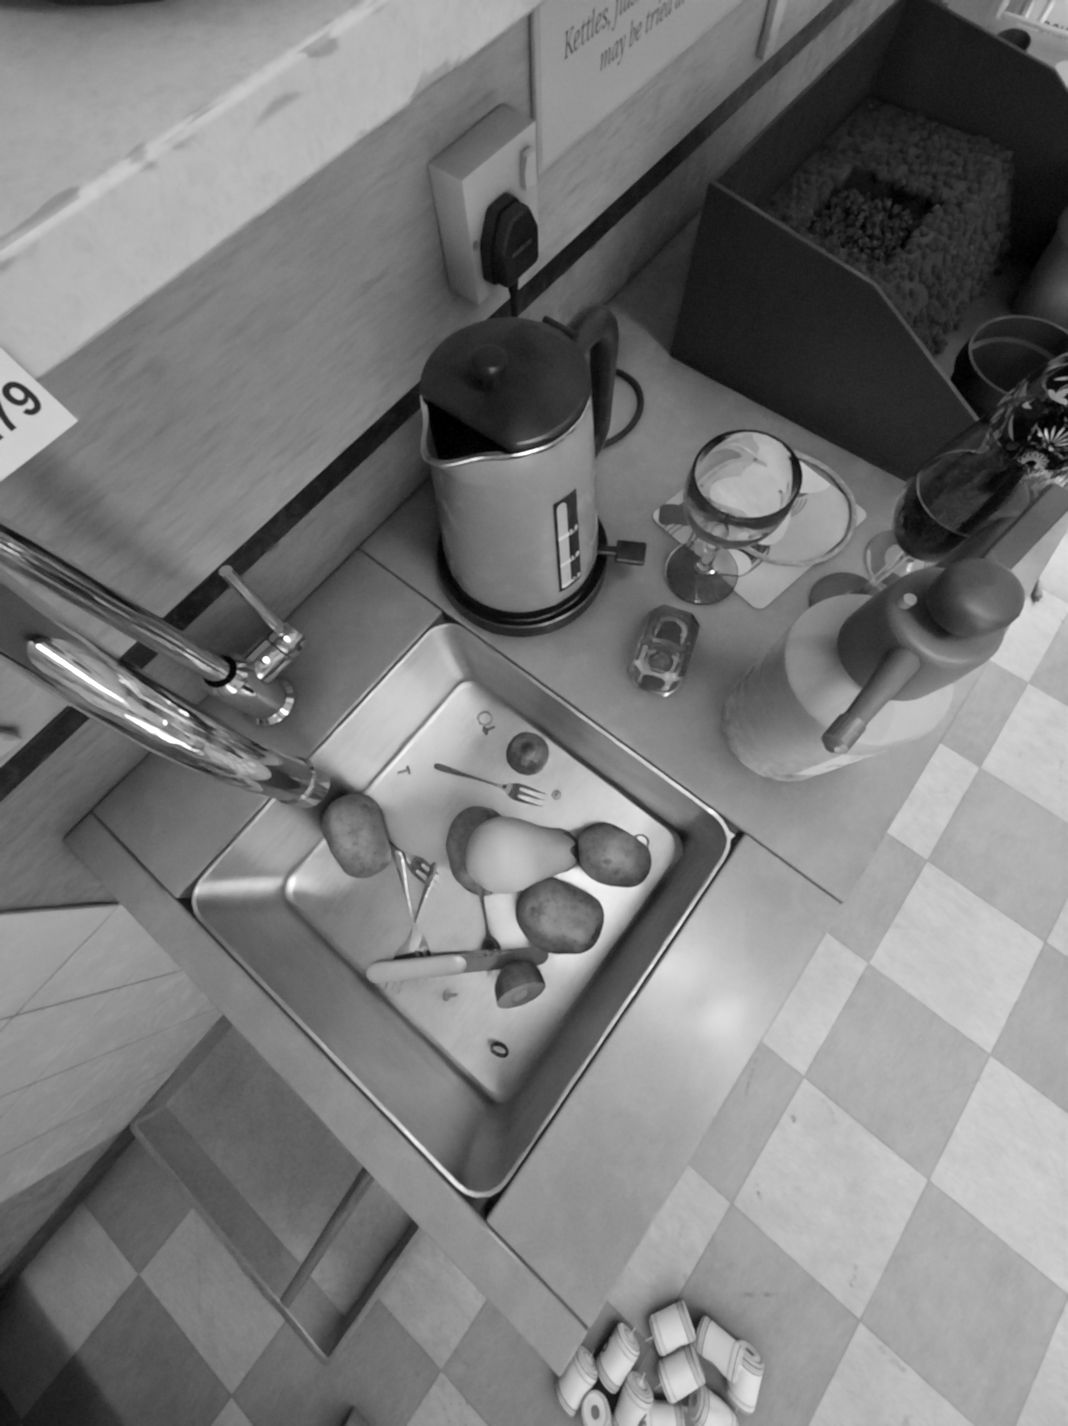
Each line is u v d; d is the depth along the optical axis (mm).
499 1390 1019
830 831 465
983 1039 1167
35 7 124
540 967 590
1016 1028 1171
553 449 346
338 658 531
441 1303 1061
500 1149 452
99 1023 727
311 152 128
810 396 565
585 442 368
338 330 404
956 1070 1151
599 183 533
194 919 462
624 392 622
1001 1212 1075
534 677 520
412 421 525
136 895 469
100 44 118
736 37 566
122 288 116
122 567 381
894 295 537
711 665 516
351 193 353
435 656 584
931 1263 1055
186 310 319
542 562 440
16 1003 564
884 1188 1093
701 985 432
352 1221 1074
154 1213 1122
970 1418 986
